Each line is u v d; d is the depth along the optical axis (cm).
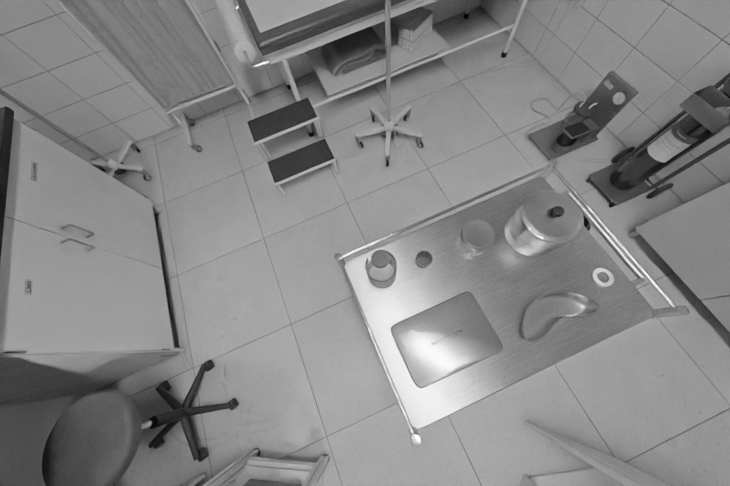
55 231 110.8
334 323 151.9
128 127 204.2
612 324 65.0
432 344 61.3
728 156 132.0
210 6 164.0
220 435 138.1
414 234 78.0
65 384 123.8
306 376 143.8
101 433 91.9
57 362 100.6
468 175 176.3
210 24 171.3
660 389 126.8
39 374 103.3
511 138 182.9
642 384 128.2
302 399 140.2
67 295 104.7
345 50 181.5
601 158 171.2
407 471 125.4
